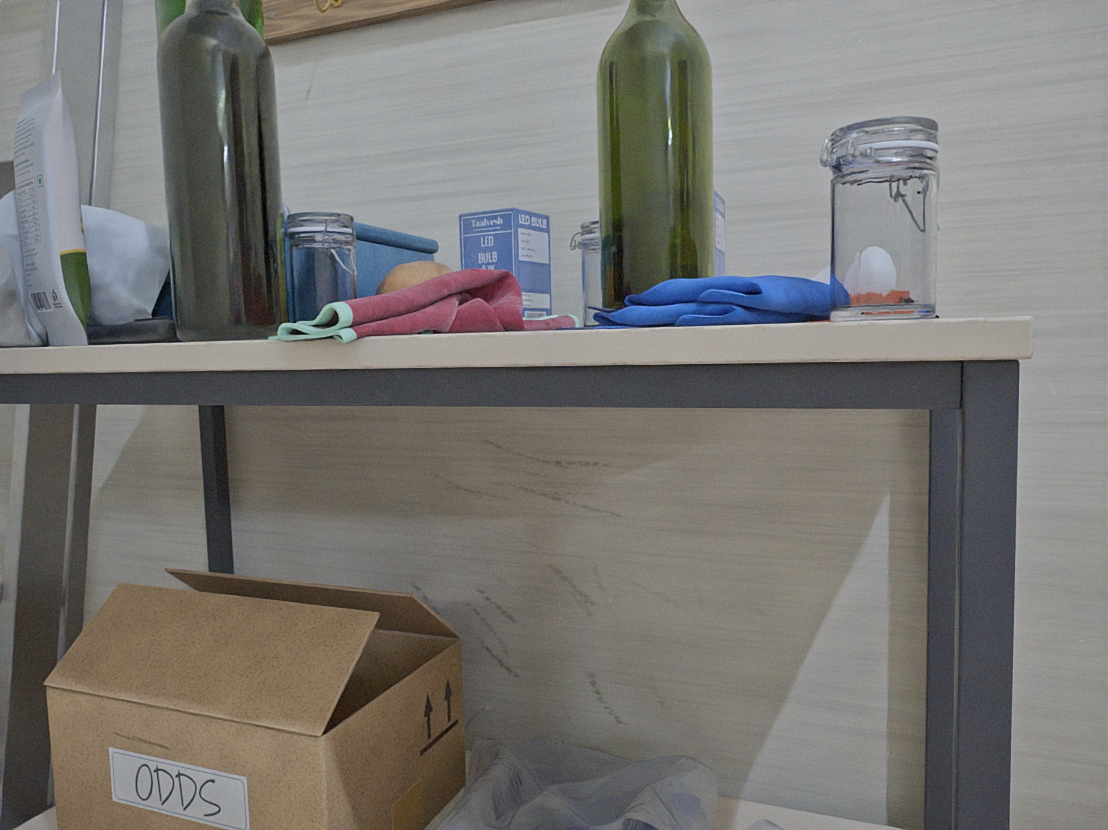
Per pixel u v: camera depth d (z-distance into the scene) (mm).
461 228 798
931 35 716
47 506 924
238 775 664
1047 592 722
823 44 749
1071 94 682
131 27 1049
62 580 941
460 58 884
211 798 677
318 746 631
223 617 741
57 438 934
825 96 752
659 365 418
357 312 464
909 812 782
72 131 587
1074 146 685
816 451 783
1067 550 713
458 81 887
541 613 908
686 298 460
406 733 738
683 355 403
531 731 925
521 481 902
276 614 727
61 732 739
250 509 1048
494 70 871
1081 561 710
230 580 836
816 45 751
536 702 920
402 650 855
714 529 827
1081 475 704
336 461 992
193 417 1070
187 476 1083
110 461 1133
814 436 783
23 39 1122
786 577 805
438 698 789
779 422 794
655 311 464
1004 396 358
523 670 922
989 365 359
